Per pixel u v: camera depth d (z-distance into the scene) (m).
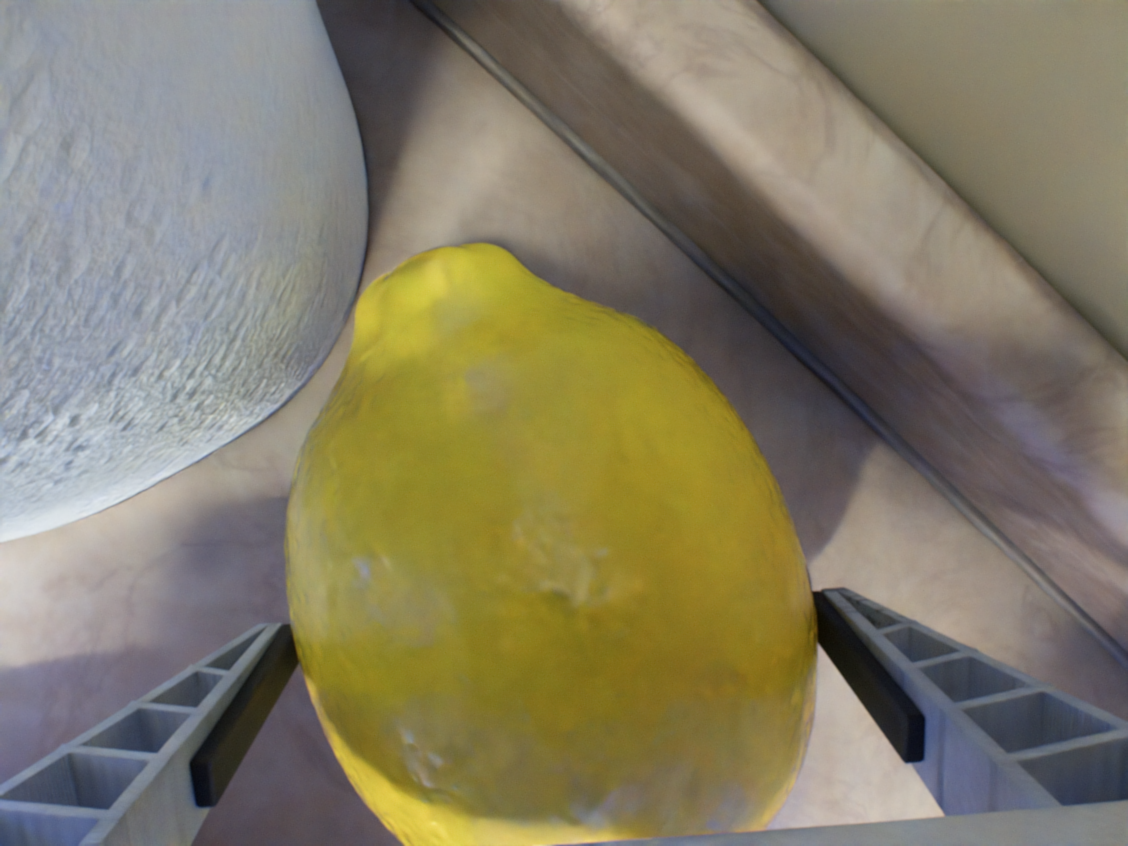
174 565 0.138
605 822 0.085
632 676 0.082
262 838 0.139
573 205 0.144
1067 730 0.078
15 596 0.136
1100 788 0.071
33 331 0.054
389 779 0.090
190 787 0.082
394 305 0.100
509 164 0.143
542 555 0.082
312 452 0.097
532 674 0.081
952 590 0.149
